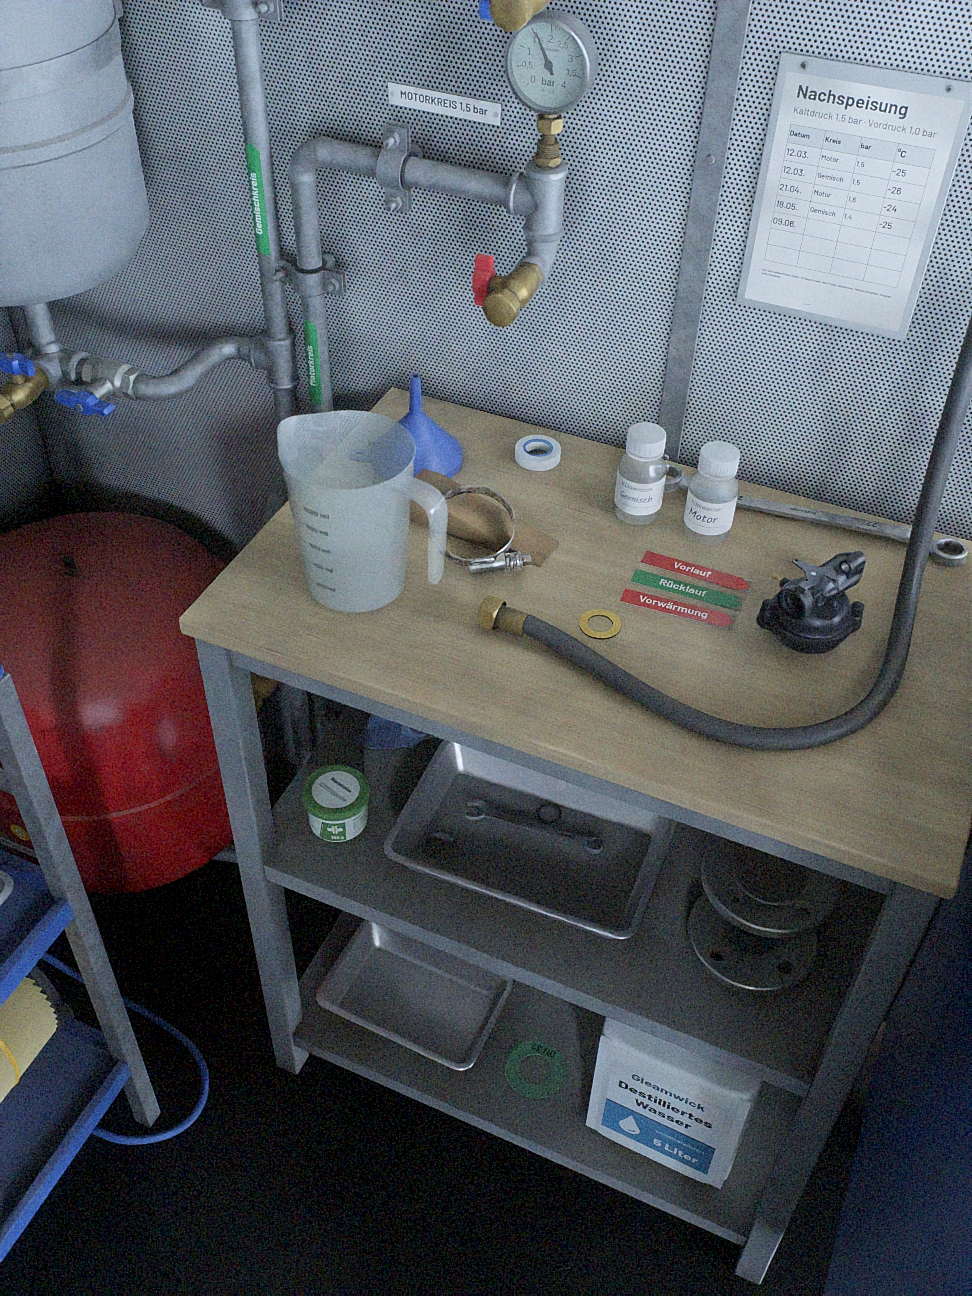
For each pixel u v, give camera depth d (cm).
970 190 107.9
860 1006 114.4
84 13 114.6
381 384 148.5
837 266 116.5
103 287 157.1
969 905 127.1
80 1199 166.2
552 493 133.0
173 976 189.9
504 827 148.4
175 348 158.7
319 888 142.2
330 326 146.1
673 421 134.6
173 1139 172.1
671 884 143.3
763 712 110.8
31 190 118.6
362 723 160.1
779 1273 161.4
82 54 115.5
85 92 117.6
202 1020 184.8
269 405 158.3
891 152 108.2
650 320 128.4
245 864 145.3
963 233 110.4
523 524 127.0
